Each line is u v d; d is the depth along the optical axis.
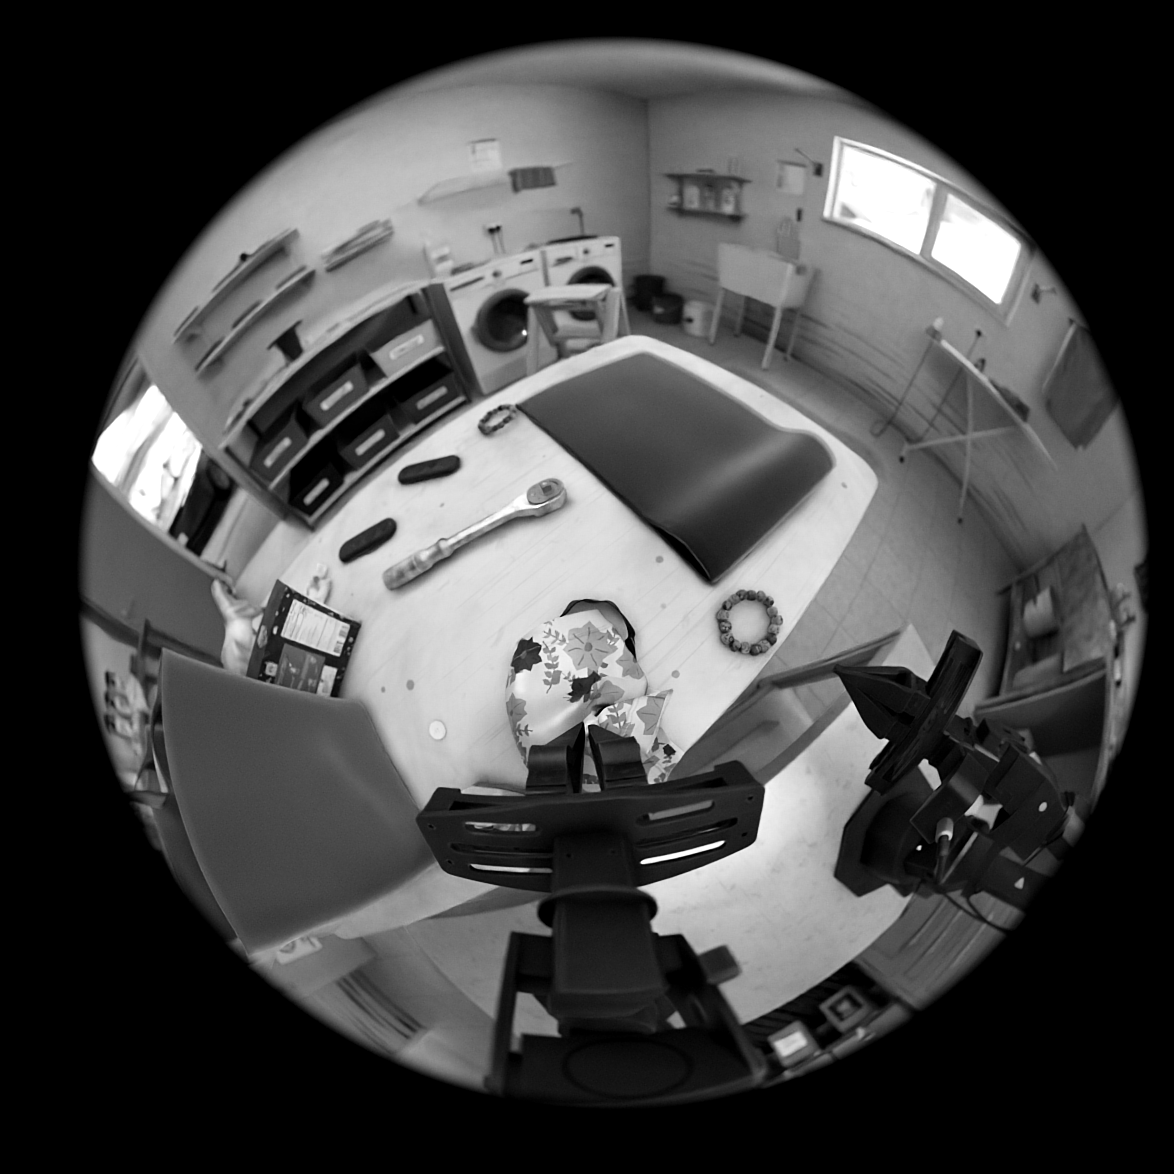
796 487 0.336
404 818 0.193
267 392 0.648
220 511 1.849
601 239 1.223
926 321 0.800
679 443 0.398
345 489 1.489
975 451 1.034
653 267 2.091
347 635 0.291
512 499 0.380
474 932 0.191
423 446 0.449
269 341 0.647
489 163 0.599
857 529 1.186
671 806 0.095
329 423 1.096
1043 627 0.492
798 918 0.180
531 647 0.278
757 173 0.688
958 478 1.275
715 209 1.095
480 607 0.320
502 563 0.341
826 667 0.559
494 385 1.695
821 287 1.246
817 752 0.292
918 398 1.249
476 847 0.101
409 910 0.156
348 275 0.762
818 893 0.195
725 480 0.346
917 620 0.974
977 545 1.110
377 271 0.885
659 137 0.663
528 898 0.237
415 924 0.181
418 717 0.269
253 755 0.090
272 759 0.106
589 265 1.357
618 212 1.422
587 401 0.446
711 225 1.356
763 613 0.302
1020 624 0.667
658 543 0.343
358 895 0.078
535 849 0.104
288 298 0.555
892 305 0.929
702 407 0.429
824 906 0.181
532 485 0.358
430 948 0.159
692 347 1.911
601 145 0.718
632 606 0.313
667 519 0.332
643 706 0.216
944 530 1.167
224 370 0.467
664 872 0.095
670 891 0.231
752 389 0.475
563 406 0.445
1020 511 0.829
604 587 0.324
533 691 0.260
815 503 0.360
